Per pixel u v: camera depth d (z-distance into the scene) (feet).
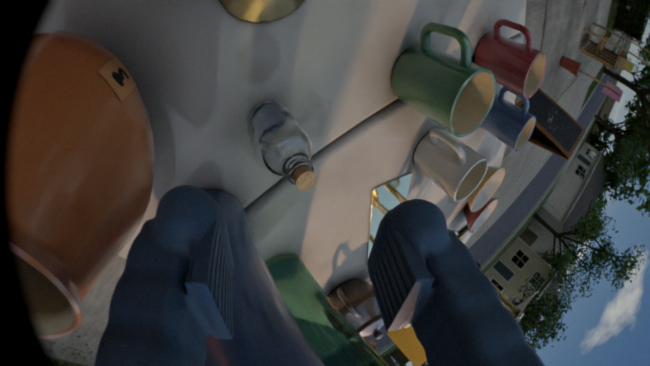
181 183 0.579
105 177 0.172
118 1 0.185
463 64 0.687
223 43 0.454
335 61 0.706
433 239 0.313
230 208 0.658
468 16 0.896
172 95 0.432
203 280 0.166
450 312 0.241
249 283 0.483
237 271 0.486
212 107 0.537
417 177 1.452
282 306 0.518
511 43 0.940
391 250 0.320
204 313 0.179
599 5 8.842
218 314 0.187
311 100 0.743
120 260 2.143
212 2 0.364
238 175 0.720
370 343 1.986
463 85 0.667
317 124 0.816
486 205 2.174
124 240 0.244
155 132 0.443
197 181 0.620
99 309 1.898
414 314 0.292
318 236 1.198
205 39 0.414
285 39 0.561
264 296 0.486
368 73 0.812
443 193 1.840
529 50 0.877
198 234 0.202
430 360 0.246
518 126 1.269
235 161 0.685
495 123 1.379
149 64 0.339
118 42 0.242
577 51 9.880
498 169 1.731
